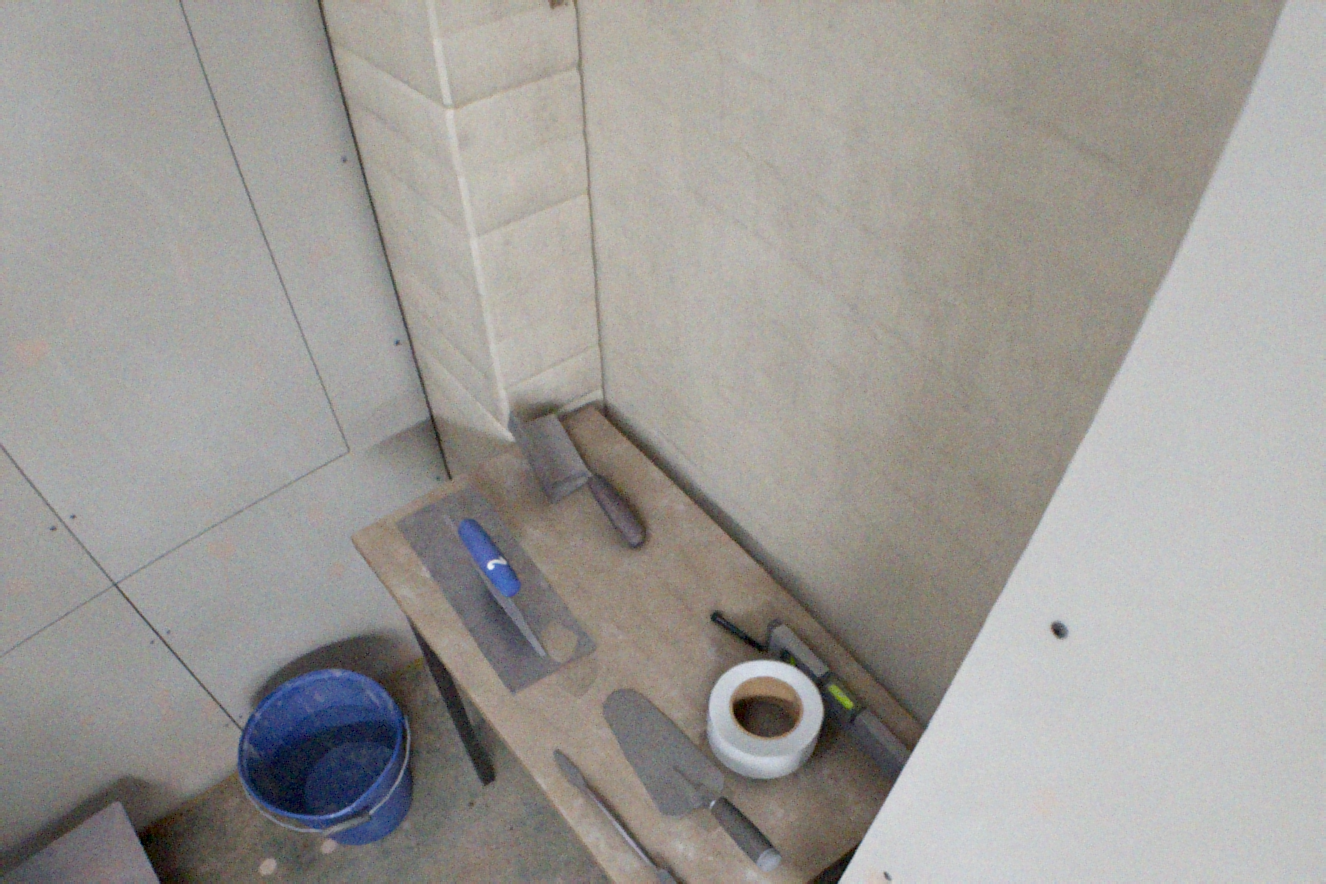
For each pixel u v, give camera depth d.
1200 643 0.278
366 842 1.728
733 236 0.814
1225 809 0.309
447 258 0.994
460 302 1.047
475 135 0.813
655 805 0.957
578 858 1.730
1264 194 0.175
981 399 0.693
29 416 0.993
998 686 0.385
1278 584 0.240
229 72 0.828
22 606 1.190
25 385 0.959
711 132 0.742
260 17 0.796
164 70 0.780
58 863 1.464
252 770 1.557
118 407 1.069
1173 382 0.231
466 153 0.824
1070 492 0.288
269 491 1.340
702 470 1.150
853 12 0.542
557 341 1.108
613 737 0.992
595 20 0.754
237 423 1.210
